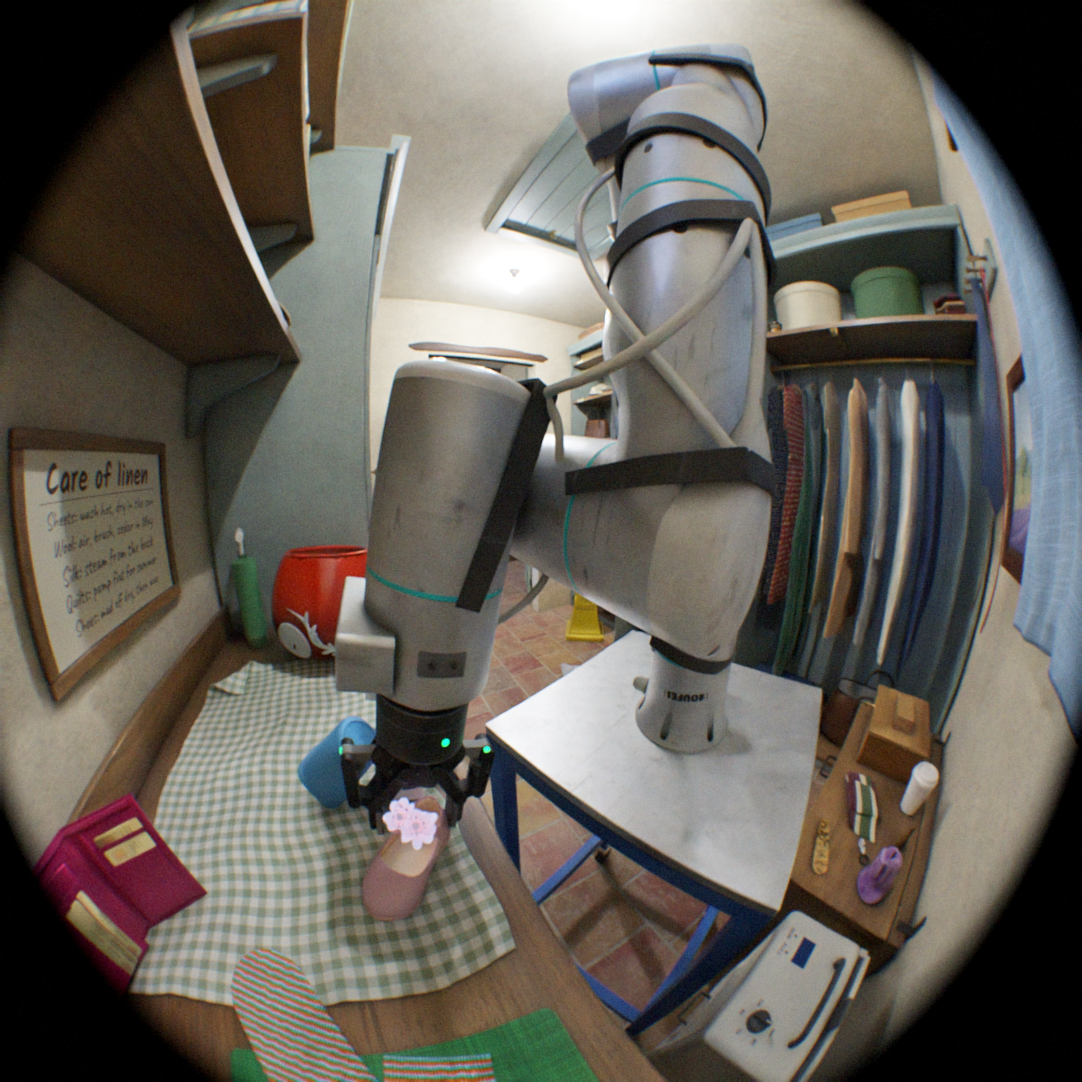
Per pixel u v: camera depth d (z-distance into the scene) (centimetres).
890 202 48.2
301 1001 8.3
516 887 23.0
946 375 68.4
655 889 77.9
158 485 38.0
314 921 15.8
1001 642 26.3
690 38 32.5
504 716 51.5
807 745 35.4
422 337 231.8
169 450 42.3
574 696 56.3
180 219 13.7
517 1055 8.3
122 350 23.0
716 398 13.7
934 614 85.8
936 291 59.5
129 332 23.7
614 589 17.4
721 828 27.8
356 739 27.6
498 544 19.5
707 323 13.3
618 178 17.8
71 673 12.5
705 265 12.8
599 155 21.7
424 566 18.0
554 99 66.7
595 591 19.1
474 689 21.6
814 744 35.1
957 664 52.9
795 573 126.7
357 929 16.4
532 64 51.9
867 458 108.3
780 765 33.8
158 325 27.5
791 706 44.5
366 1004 10.4
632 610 17.0
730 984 28.5
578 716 51.1
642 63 12.8
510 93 64.0
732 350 13.4
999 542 36.0
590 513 18.0
